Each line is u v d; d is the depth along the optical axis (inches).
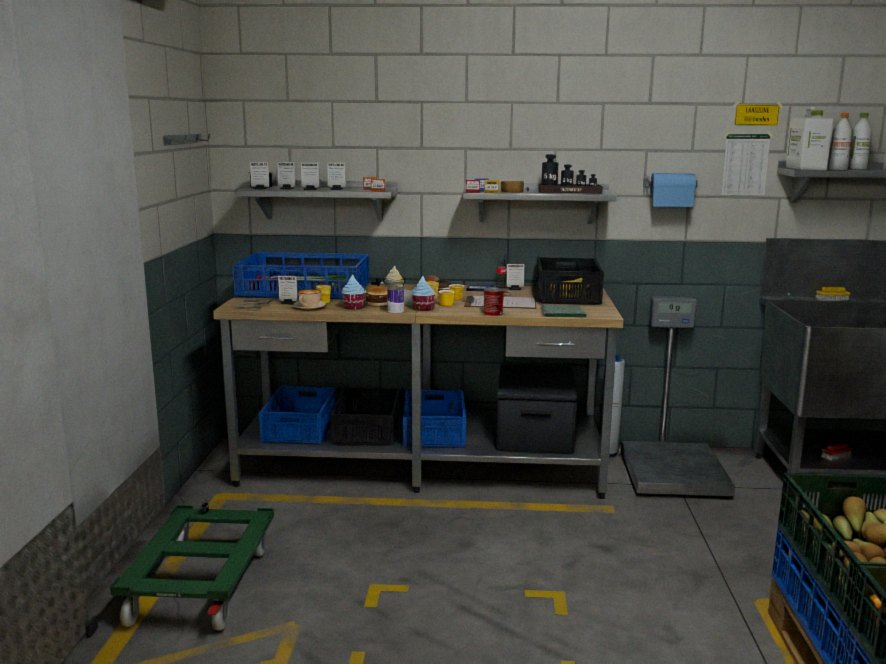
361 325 172.98
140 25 132.59
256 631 111.92
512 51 157.02
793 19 152.51
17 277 92.53
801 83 155.34
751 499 151.73
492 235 166.37
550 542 135.88
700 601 119.60
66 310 111.38
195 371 160.97
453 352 173.33
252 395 178.68
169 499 149.16
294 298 150.65
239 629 112.33
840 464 151.45
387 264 169.25
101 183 120.53
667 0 152.95
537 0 154.31
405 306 149.38
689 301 163.01
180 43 149.49
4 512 91.04
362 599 119.50
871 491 110.99
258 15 158.05
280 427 162.41
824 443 161.19
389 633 111.69
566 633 111.97
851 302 161.80
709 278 165.98
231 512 132.18
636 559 130.84
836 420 172.13
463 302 152.92
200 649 108.07
